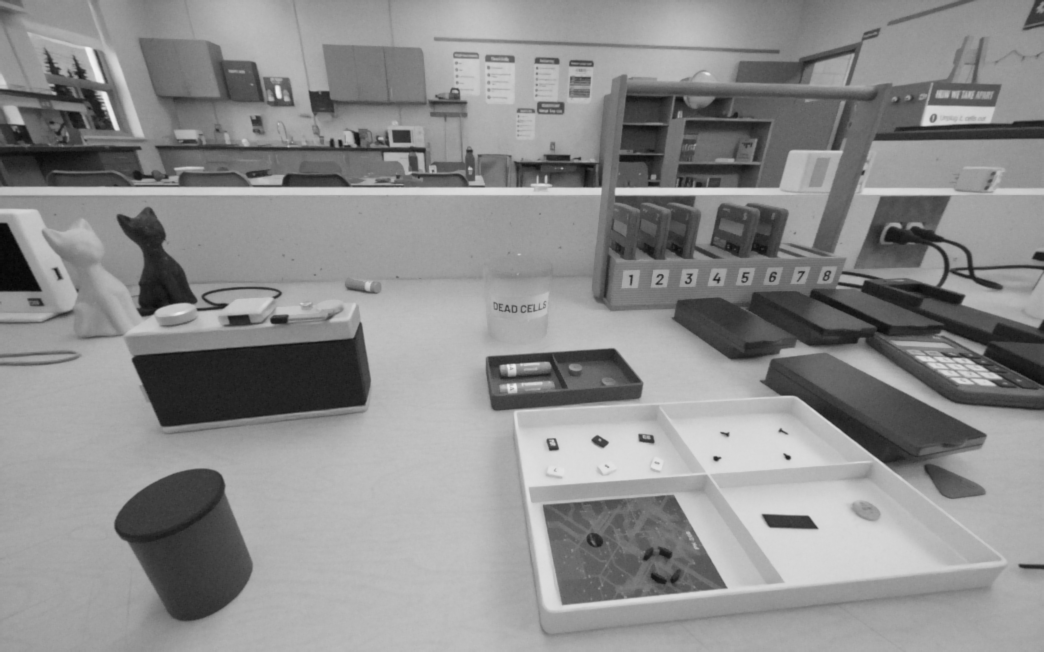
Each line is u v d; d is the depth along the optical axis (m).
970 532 0.188
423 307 0.484
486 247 0.576
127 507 0.152
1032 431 0.282
